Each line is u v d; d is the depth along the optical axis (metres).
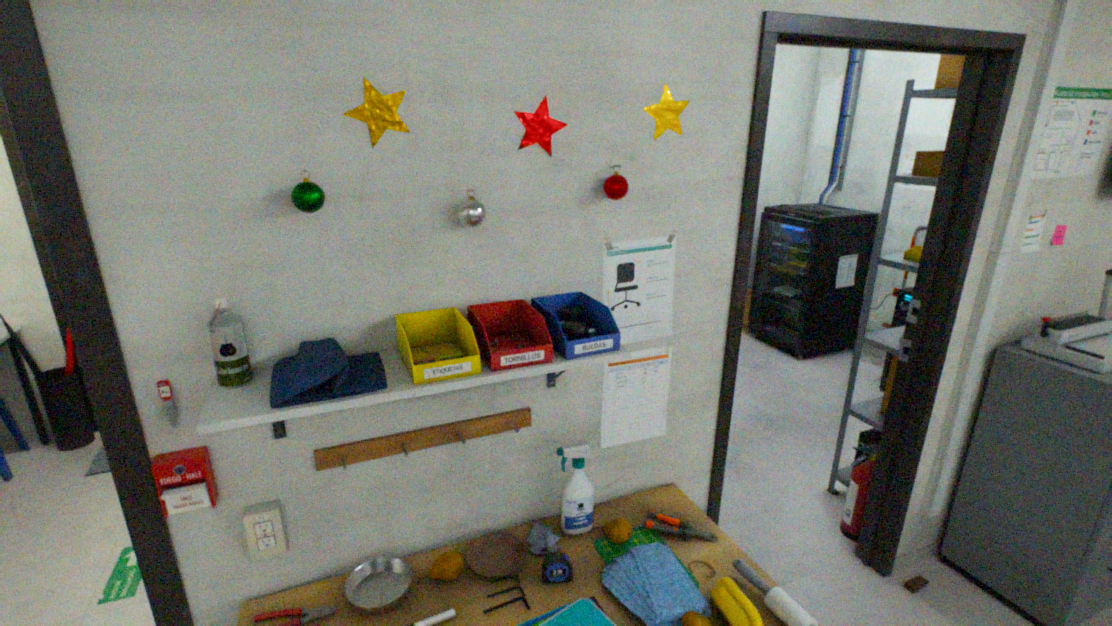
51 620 2.185
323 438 1.266
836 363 4.480
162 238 1.033
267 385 1.088
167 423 1.131
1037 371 2.045
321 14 1.023
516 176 1.255
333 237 1.146
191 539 1.220
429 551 1.439
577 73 1.238
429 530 1.449
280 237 1.108
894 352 2.504
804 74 4.748
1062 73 1.866
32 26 0.872
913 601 2.275
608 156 1.326
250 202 1.070
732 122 1.430
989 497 2.253
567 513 1.471
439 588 1.326
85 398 3.420
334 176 1.112
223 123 1.015
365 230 1.165
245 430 1.194
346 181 1.123
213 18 0.965
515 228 1.291
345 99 1.079
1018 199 1.914
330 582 1.343
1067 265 2.229
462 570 1.379
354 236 1.161
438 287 1.263
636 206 1.396
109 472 3.096
